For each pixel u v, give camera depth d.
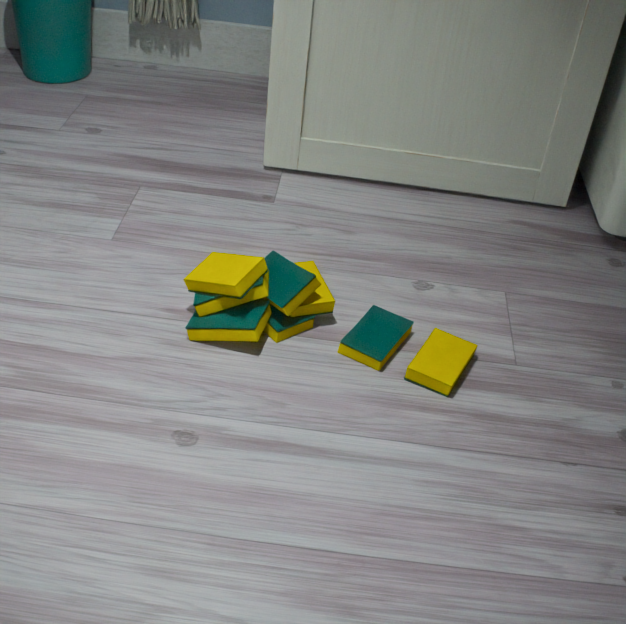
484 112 1.515
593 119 1.631
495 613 0.894
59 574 0.878
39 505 0.946
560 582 0.934
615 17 1.372
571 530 0.995
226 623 0.854
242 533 0.947
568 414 1.160
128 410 1.082
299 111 1.540
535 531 0.989
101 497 0.966
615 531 1.000
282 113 1.546
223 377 1.150
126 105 1.807
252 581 0.898
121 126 1.724
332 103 1.532
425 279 1.387
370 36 1.445
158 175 1.574
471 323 1.304
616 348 1.291
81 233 1.395
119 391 1.108
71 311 1.230
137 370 1.144
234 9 1.921
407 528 0.976
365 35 1.444
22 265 1.308
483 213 1.583
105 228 1.414
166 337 1.205
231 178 1.592
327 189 1.594
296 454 1.051
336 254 1.420
